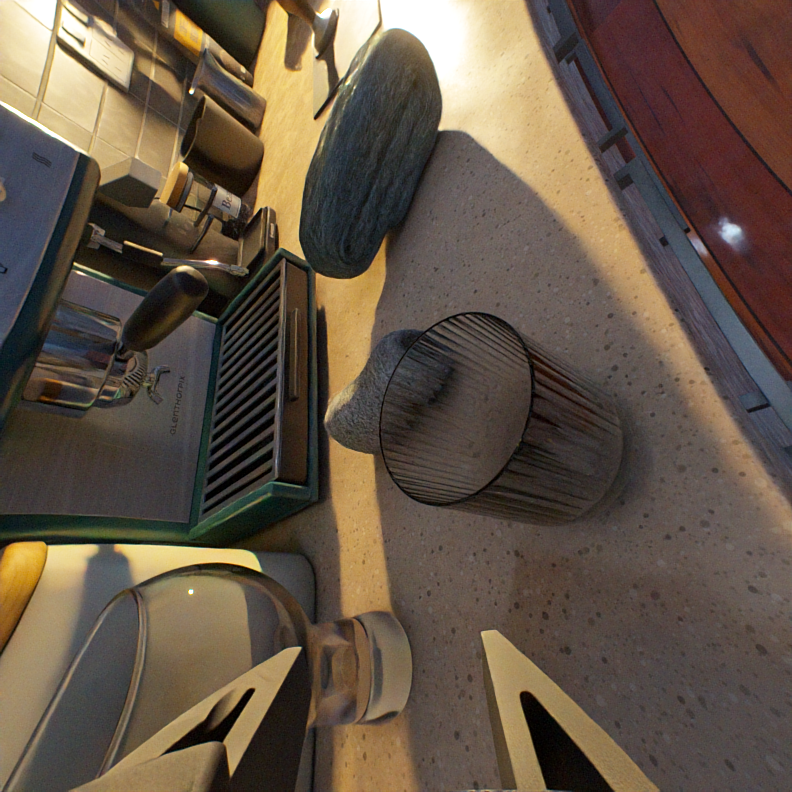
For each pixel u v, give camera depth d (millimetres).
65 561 263
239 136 793
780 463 204
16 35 798
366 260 400
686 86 1283
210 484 438
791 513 173
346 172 366
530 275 290
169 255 608
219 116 772
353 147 365
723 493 186
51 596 251
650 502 203
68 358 324
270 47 999
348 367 416
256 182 812
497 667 107
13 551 257
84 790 73
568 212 283
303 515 398
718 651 176
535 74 345
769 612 170
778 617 169
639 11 1482
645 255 242
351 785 279
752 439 188
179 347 502
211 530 404
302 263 490
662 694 184
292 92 802
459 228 357
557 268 277
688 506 193
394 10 568
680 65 1318
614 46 1506
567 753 95
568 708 97
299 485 363
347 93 371
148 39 1004
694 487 193
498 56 385
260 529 420
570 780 97
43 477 372
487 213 338
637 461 212
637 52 1435
